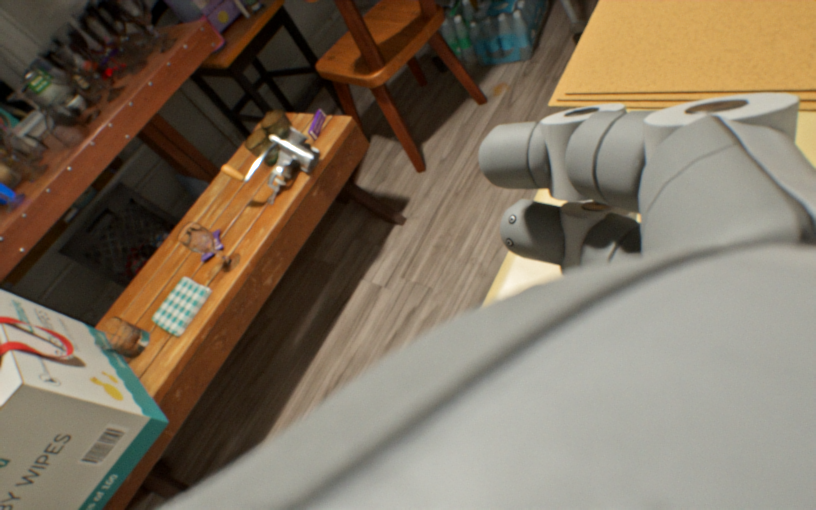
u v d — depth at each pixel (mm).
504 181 147
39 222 1141
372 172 1893
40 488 792
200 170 1722
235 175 1152
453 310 1357
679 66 319
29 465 766
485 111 1799
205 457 1449
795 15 301
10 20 1525
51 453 787
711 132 70
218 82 2167
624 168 101
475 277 1388
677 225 52
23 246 1126
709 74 304
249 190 1317
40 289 1774
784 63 284
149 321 1172
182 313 1113
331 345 1481
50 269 1785
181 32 1383
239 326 1161
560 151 126
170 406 1057
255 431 1422
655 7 363
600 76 347
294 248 1247
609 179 106
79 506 857
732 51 307
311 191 1247
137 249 1776
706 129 73
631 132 101
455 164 1704
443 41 1629
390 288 1507
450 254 1478
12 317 925
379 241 1651
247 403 1498
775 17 307
